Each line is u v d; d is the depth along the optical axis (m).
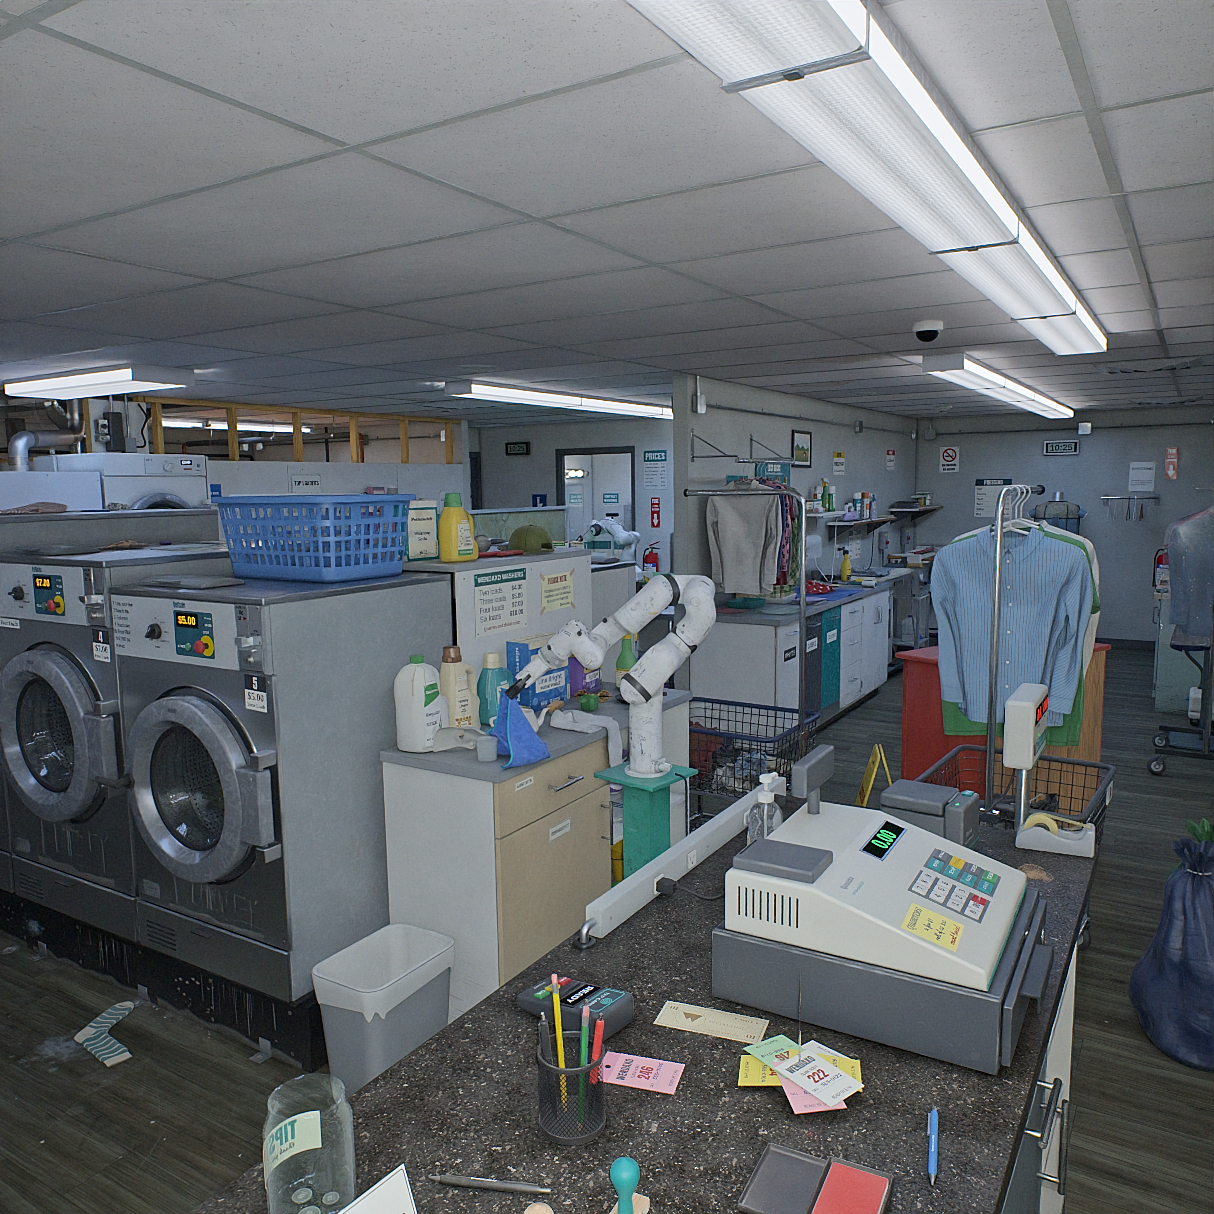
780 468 7.068
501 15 1.338
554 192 2.155
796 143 1.869
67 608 3.135
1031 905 1.523
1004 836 2.117
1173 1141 2.480
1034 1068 1.283
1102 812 3.309
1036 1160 1.626
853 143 1.630
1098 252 2.799
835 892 1.377
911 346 4.720
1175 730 5.982
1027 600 3.026
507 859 2.791
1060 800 4.336
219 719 2.752
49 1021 3.126
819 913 1.372
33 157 1.872
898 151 1.673
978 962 1.281
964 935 1.341
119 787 2.915
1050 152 1.939
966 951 1.301
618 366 5.345
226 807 2.715
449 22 1.356
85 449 6.434
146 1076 2.824
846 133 1.583
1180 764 5.720
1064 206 2.328
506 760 2.834
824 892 1.371
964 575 3.120
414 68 1.504
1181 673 6.899
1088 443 9.523
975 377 5.414
